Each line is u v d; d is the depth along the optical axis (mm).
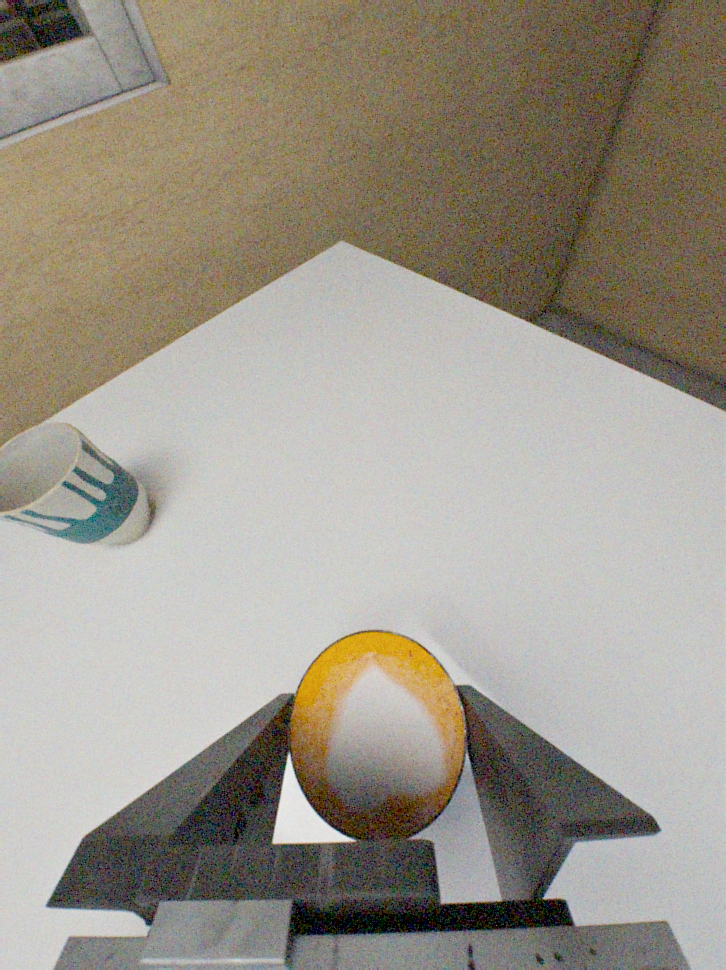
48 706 250
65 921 191
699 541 251
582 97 818
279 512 307
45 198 383
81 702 249
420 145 634
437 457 315
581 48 724
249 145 473
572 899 173
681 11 763
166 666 254
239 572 284
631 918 167
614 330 1328
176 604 277
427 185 699
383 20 478
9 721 248
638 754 198
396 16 484
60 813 217
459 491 296
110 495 261
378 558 275
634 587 242
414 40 518
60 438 264
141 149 408
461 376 361
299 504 309
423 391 357
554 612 240
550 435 312
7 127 364
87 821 213
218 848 60
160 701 243
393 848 59
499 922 65
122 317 505
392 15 480
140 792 218
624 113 940
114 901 58
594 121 901
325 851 59
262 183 512
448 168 705
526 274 1172
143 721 238
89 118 367
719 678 210
